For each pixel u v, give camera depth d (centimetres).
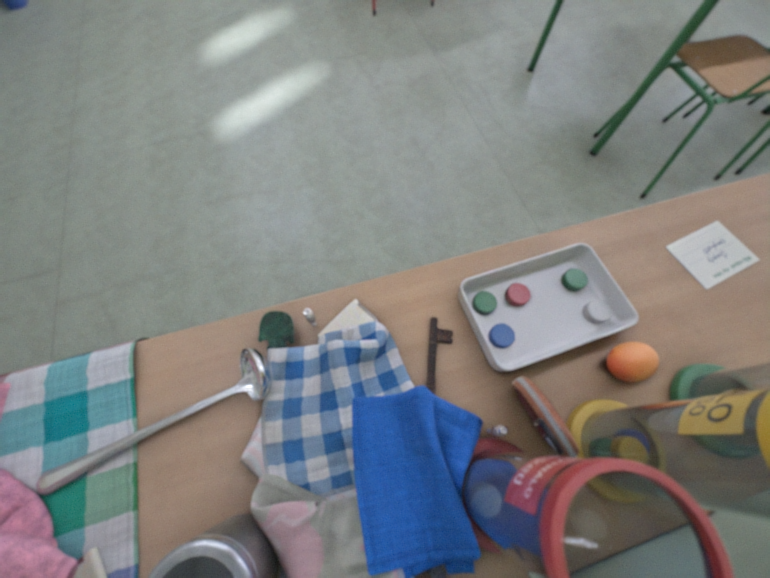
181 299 127.7
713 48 126.8
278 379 35.9
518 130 168.0
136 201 146.2
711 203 49.1
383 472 32.6
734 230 47.2
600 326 40.6
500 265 44.3
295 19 204.3
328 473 32.6
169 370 38.0
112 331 122.1
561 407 37.0
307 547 27.1
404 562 28.3
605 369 38.8
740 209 48.7
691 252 45.4
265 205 146.5
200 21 201.9
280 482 32.0
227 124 166.5
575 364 39.0
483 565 31.1
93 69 182.1
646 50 197.1
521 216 146.2
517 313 41.1
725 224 47.6
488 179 154.6
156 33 196.3
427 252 138.0
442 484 30.1
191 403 36.6
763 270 44.6
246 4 210.1
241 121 167.5
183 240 138.5
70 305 126.0
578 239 46.2
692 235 46.6
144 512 32.4
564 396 37.5
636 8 215.3
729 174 158.2
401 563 28.2
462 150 161.8
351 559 28.9
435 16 208.0
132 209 144.5
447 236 141.3
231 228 141.3
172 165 155.0
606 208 148.8
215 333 39.8
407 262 135.9
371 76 183.4
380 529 29.5
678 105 177.6
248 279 131.6
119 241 137.8
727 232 46.9
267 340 38.0
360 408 34.6
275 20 203.6
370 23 203.8
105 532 31.6
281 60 187.8
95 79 178.8
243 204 146.5
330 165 156.5
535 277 43.2
